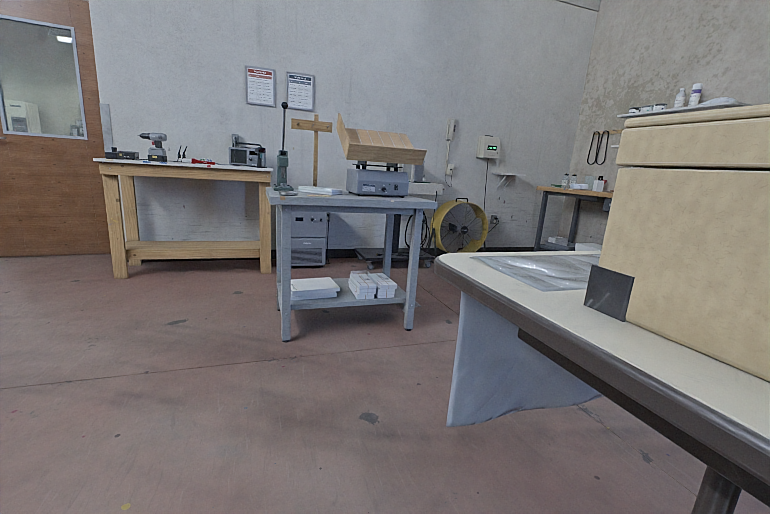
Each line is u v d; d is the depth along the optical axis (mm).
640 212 220
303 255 3370
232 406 1462
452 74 3824
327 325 2255
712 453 196
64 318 2115
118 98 2960
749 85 2936
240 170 2890
